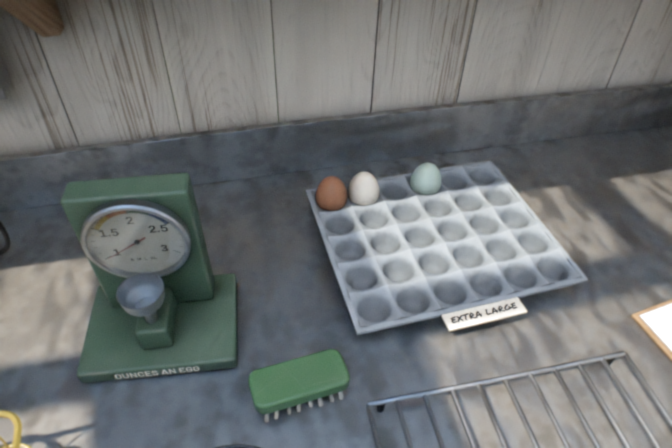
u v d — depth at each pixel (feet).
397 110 2.491
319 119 2.417
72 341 1.815
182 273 1.751
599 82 2.707
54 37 1.901
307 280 2.053
